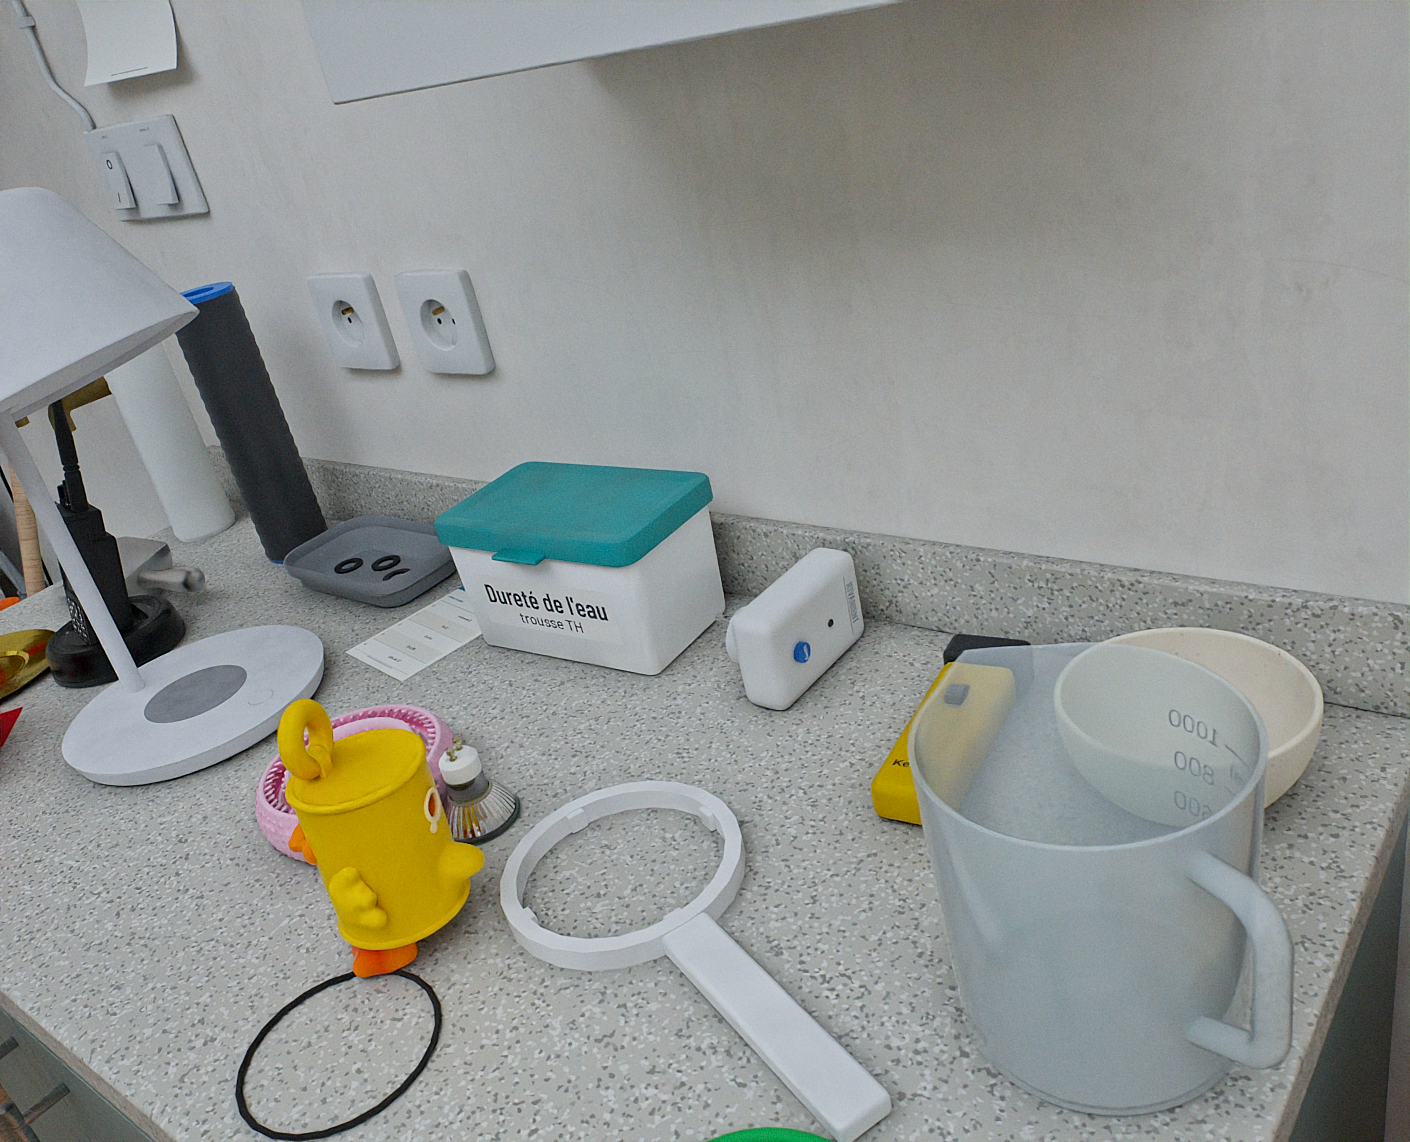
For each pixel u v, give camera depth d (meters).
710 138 0.712
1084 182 0.590
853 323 0.713
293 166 0.972
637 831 0.654
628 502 0.795
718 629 0.831
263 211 1.028
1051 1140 0.444
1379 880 0.547
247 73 0.951
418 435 1.047
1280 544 0.617
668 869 0.622
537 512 0.813
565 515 0.798
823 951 0.550
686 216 0.751
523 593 0.820
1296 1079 0.449
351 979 0.598
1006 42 0.581
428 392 1.007
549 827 0.655
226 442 1.056
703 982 0.533
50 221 0.712
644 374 0.840
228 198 1.051
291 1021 0.581
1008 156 0.607
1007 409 0.677
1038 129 0.591
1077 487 0.673
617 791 0.670
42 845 0.768
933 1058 0.486
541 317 0.877
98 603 0.867
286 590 1.051
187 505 1.194
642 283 0.801
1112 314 0.613
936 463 0.724
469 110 0.822
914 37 0.607
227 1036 0.581
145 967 0.640
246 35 0.929
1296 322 0.561
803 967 0.544
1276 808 0.570
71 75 1.112
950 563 0.736
